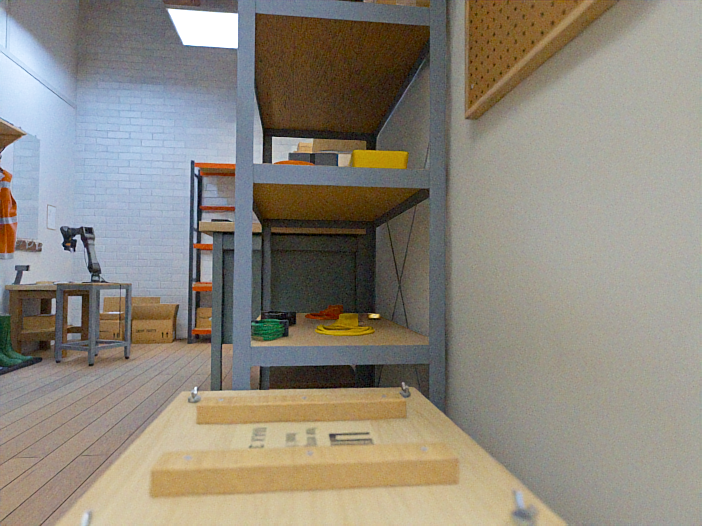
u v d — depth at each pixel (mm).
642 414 479
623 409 506
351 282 2028
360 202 1450
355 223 1920
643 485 476
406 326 1460
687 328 426
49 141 4423
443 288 1032
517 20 709
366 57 1272
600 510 541
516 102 757
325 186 1197
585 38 579
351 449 537
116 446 1844
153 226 5022
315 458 510
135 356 3891
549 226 655
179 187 5065
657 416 459
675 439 437
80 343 3750
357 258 1992
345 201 1433
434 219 1034
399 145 1584
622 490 506
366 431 691
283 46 1215
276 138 5204
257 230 1915
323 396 774
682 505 429
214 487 487
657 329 460
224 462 497
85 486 1493
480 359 888
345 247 1992
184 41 4263
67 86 4763
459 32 1021
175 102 5085
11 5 3805
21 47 3951
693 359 419
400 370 1533
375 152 1075
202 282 4693
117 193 4987
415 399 877
